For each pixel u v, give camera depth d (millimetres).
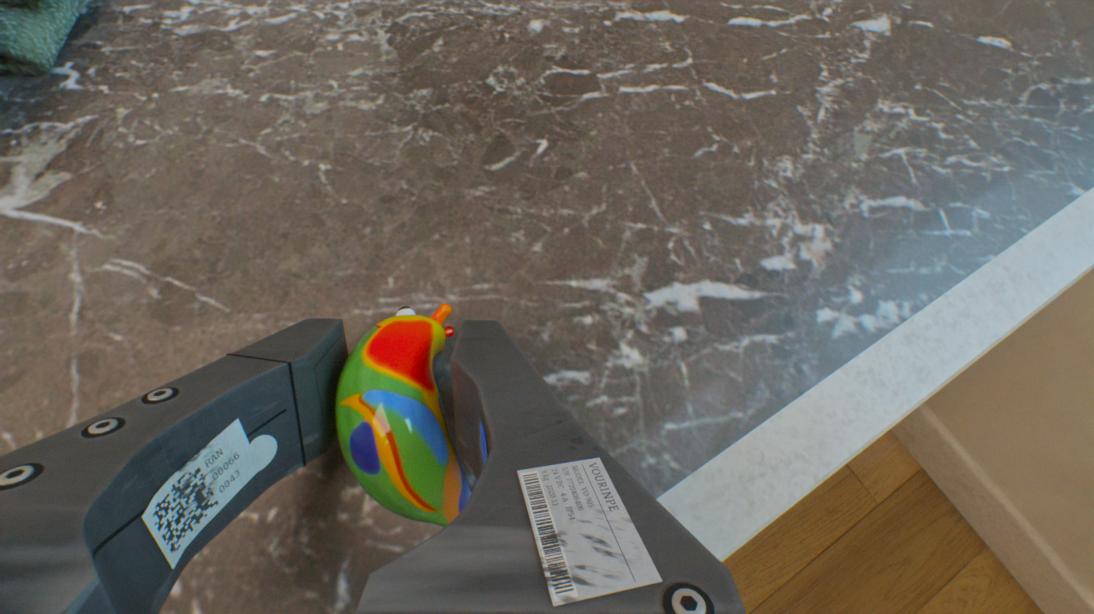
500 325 121
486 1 200
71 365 133
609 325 149
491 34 193
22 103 164
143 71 173
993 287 166
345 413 107
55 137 160
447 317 146
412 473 103
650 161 175
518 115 178
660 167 174
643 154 176
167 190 156
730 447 139
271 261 149
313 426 109
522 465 74
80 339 136
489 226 159
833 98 193
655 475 134
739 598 54
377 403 105
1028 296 166
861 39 208
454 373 105
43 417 128
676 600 53
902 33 212
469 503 66
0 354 133
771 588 800
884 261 166
